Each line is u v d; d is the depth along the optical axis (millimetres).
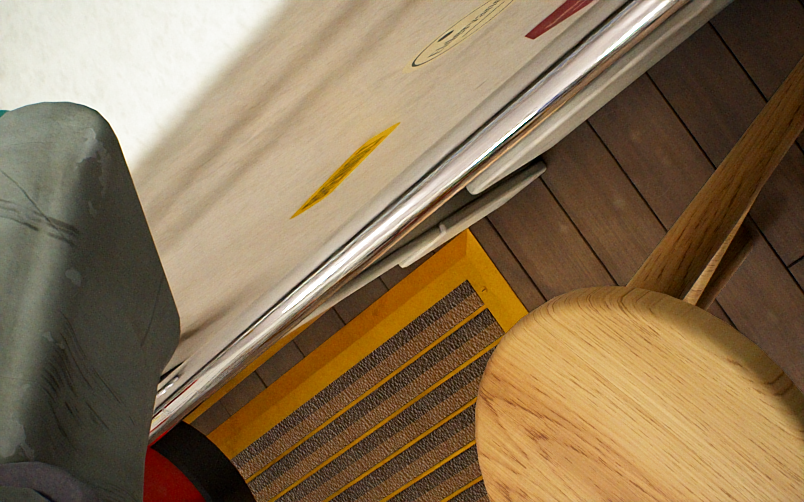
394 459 2225
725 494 1308
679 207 1832
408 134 1213
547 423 1385
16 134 170
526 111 666
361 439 2249
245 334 807
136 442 160
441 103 1179
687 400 1294
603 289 1323
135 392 163
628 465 1354
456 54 1033
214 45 502
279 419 2327
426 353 2122
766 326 1823
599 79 1670
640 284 1347
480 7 933
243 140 854
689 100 1775
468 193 1849
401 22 840
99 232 167
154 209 865
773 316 1813
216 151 835
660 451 1330
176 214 917
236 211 1035
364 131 1074
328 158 1079
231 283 1327
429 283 2075
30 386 151
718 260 1582
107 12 523
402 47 902
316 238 1418
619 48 634
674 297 1352
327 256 757
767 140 1441
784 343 1818
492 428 1420
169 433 1397
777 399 1249
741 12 1701
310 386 2266
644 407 1322
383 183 1374
